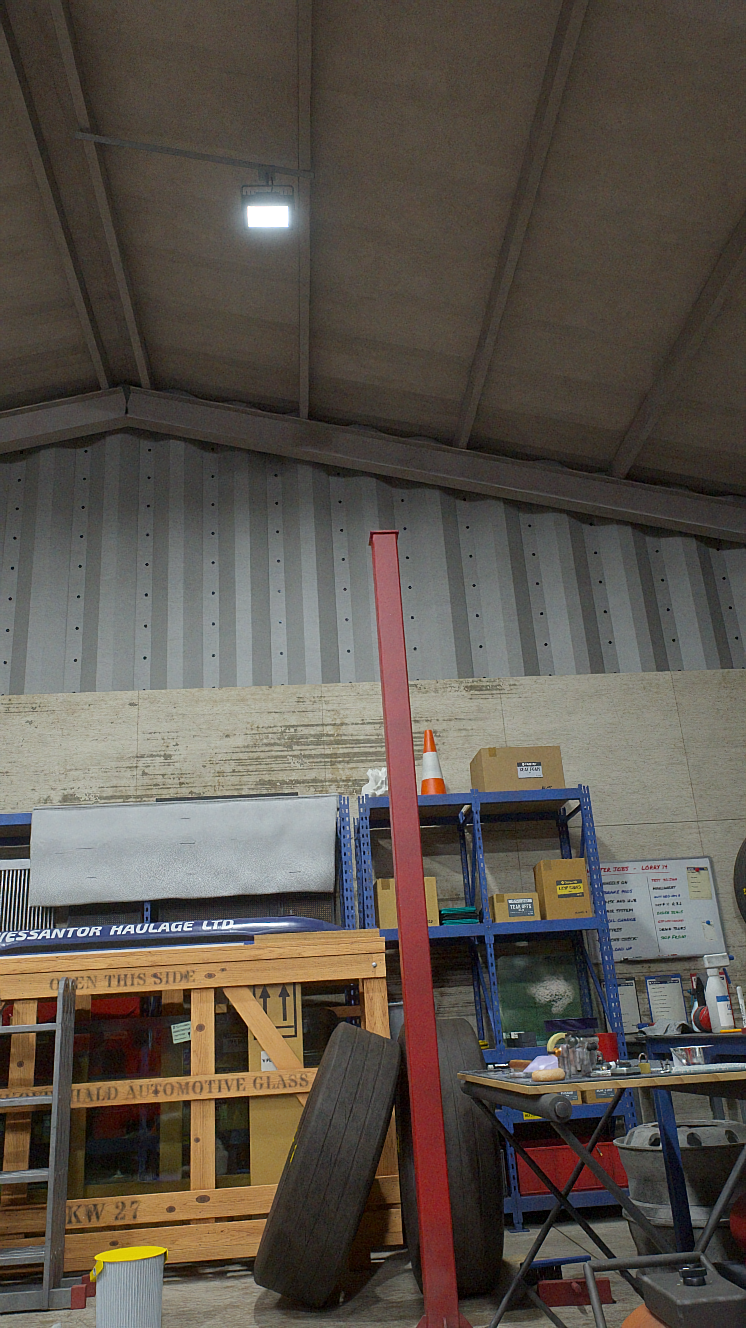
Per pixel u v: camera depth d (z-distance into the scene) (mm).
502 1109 5169
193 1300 4020
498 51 4612
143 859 5503
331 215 5655
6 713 6452
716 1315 1687
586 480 7262
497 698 6705
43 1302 3986
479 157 5132
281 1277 3602
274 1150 4541
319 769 6446
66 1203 4368
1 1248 4291
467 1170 3584
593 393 6720
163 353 7163
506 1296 3294
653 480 7491
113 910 5525
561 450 7328
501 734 6612
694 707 6771
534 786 5948
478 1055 3869
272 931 4958
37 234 6011
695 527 7153
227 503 7209
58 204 5731
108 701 6525
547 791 5815
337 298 6317
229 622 6863
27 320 6665
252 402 7476
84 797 6283
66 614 6859
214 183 5597
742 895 6067
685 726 6716
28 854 6137
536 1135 5732
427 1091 3291
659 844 6409
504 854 6321
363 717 6595
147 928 4916
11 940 4850
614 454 7280
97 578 6904
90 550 7030
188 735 6474
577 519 7372
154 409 7253
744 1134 3751
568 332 6208
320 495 7282
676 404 6660
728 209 5144
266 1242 3587
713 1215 2342
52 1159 4174
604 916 5570
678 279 5631
